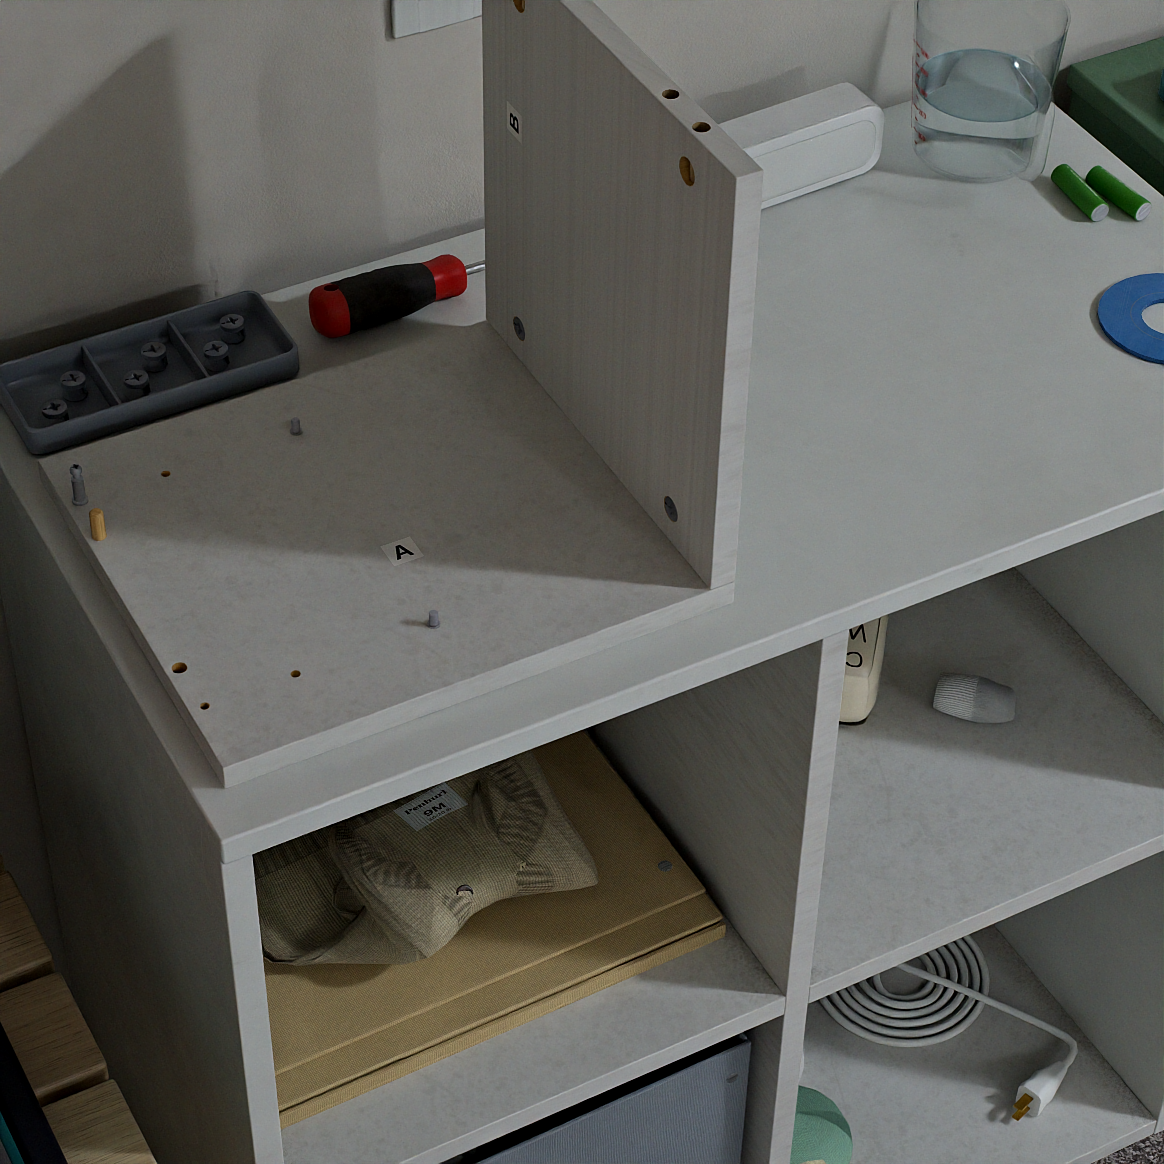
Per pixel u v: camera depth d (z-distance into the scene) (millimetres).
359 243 1734
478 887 1728
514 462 1556
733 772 1720
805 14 1797
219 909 1447
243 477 1543
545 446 1566
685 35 1758
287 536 1507
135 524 1513
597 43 1387
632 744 1863
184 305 1697
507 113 1519
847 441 1598
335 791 1391
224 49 1594
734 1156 1899
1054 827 1871
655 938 1772
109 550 1497
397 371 1614
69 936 1944
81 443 1587
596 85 1404
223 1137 1651
